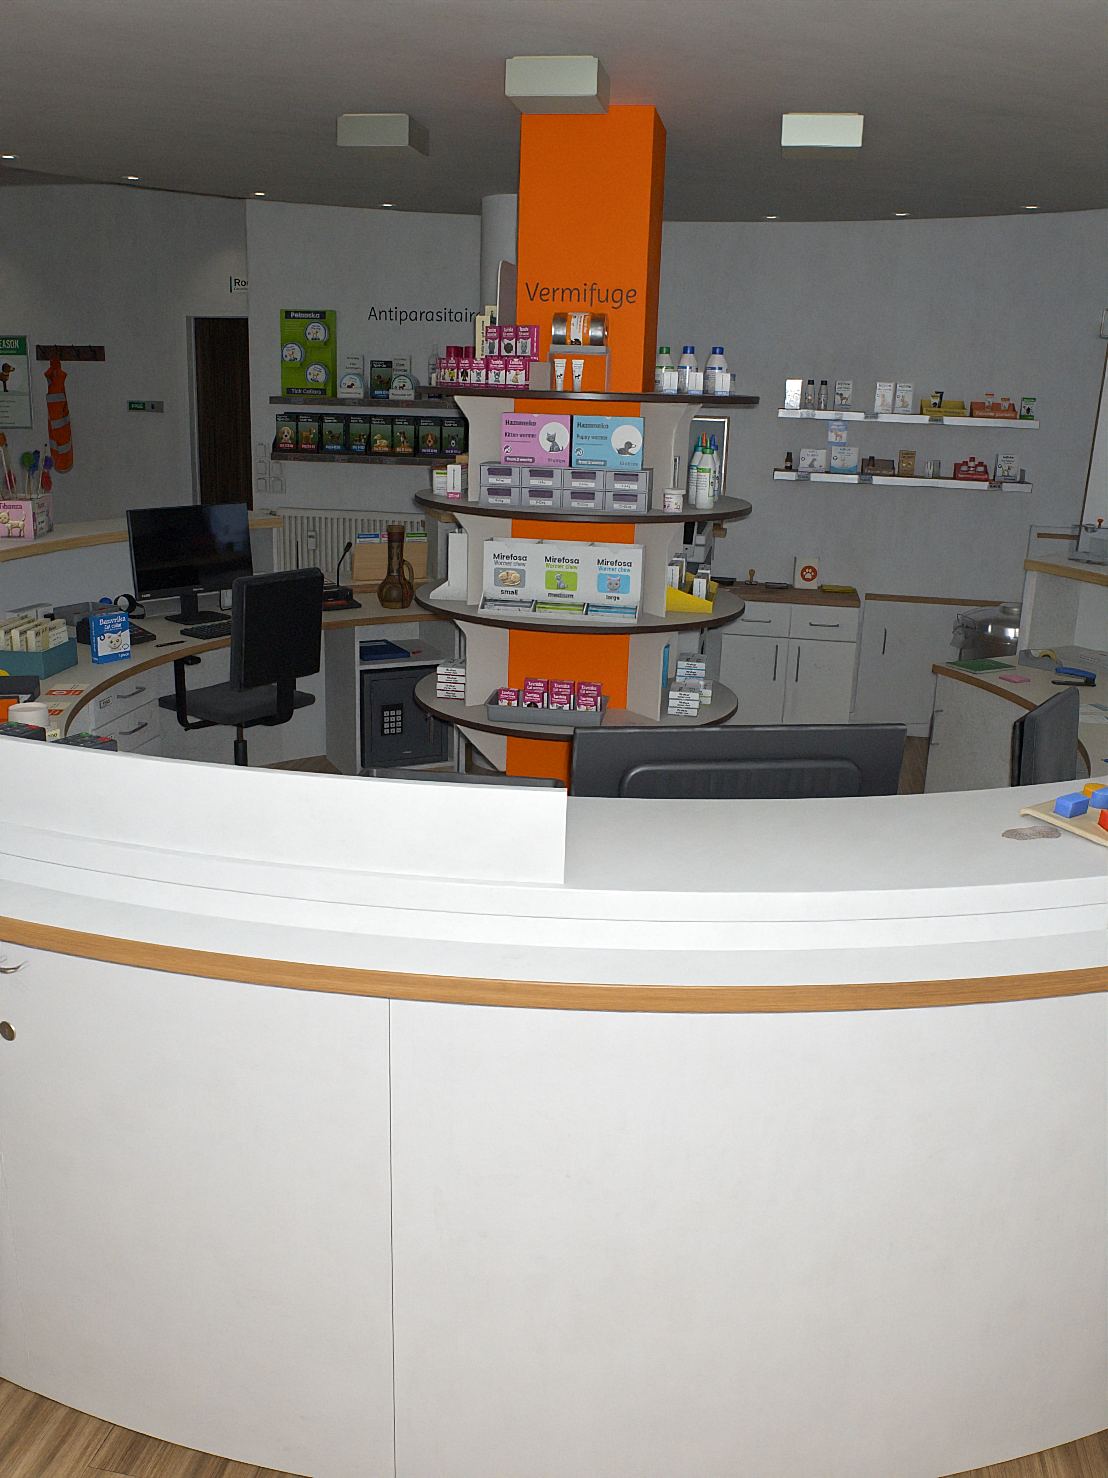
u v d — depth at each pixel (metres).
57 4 2.437
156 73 3.028
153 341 8.122
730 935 1.576
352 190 4.989
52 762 1.663
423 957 1.537
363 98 3.284
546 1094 1.636
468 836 1.564
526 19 2.505
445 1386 1.779
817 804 1.897
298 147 4.037
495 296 5.123
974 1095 1.694
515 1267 1.713
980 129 3.388
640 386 3.465
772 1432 1.806
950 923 1.609
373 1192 1.702
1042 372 5.849
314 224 6.273
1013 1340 1.847
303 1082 1.672
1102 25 2.357
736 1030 1.614
